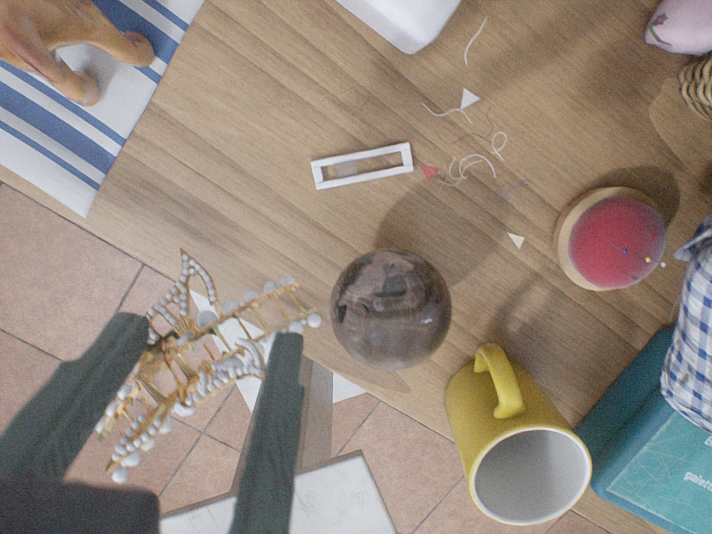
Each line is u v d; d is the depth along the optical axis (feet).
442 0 0.800
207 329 0.700
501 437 1.011
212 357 0.694
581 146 1.138
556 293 1.255
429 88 1.084
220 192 1.138
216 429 4.213
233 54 1.046
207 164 1.116
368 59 1.060
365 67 1.065
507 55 1.069
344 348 0.998
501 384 1.024
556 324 1.283
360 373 1.305
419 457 4.396
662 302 1.276
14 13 0.747
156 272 3.744
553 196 1.174
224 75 1.058
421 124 1.108
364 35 1.044
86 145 1.089
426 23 0.810
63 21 0.807
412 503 4.559
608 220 1.065
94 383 0.506
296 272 1.208
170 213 1.148
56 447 0.436
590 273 1.112
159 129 1.088
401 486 4.491
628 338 1.306
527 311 1.268
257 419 0.496
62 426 0.449
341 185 1.144
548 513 1.091
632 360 1.319
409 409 1.348
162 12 1.012
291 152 1.115
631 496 1.231
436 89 1.085
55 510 0.262
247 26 1.030
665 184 1.176
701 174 1.172
